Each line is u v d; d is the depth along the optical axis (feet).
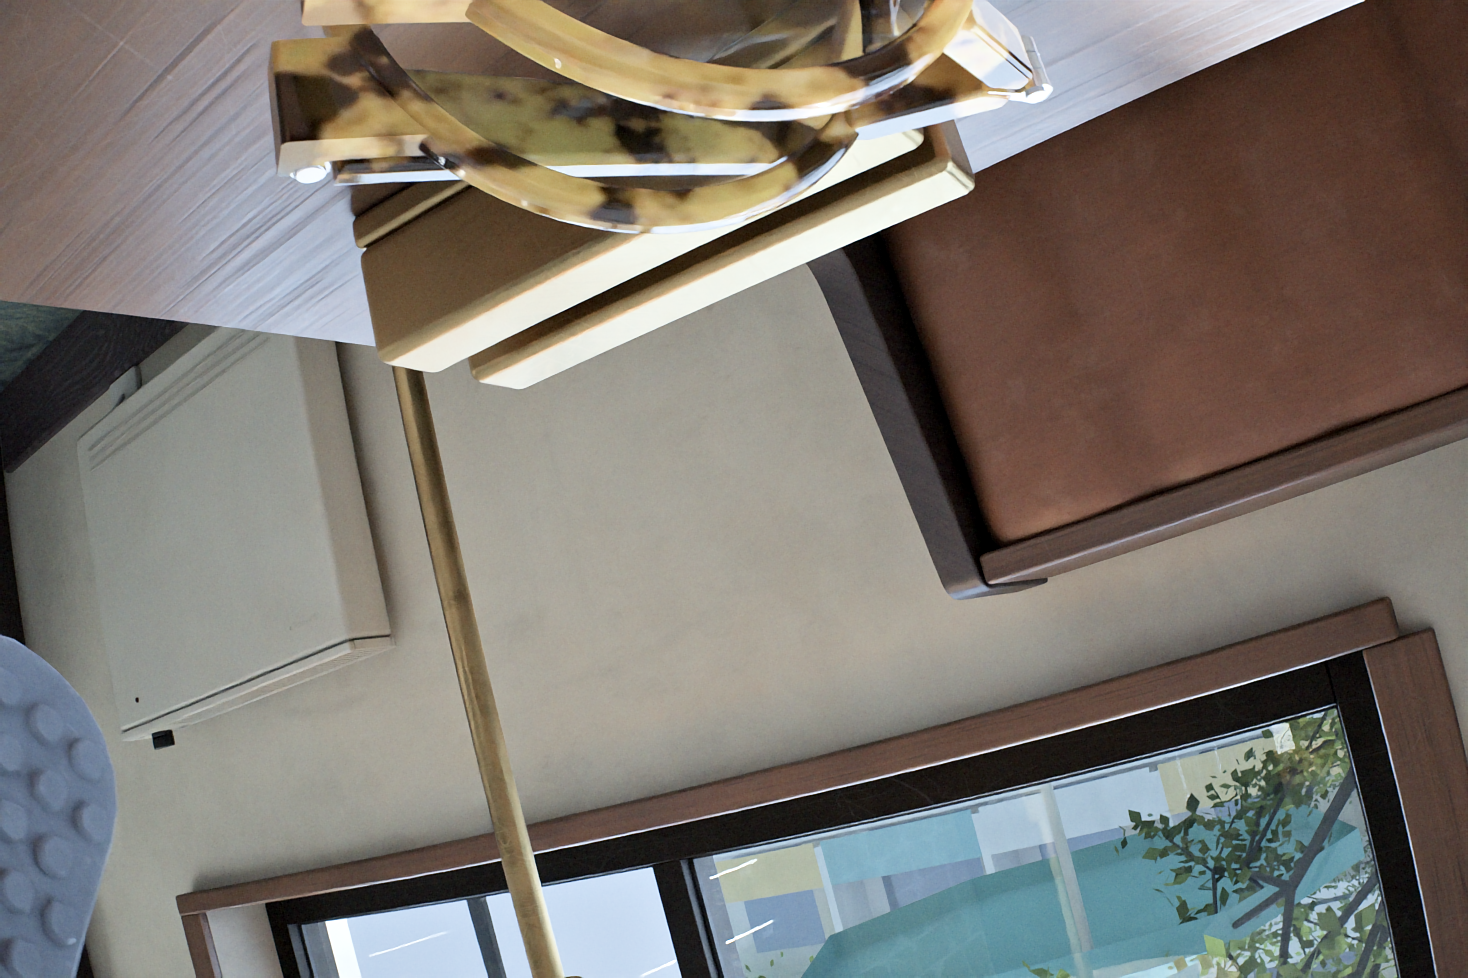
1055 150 2.600
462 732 4.369
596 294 0.854
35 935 0.234
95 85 0.632
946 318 2.787
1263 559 2.897
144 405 5.064
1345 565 2.785
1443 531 2.653
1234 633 2.934
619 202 0.446
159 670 4.991
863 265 2.849
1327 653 2.717
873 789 3.844
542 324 0.929
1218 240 2.438
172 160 0.736
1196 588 2.989
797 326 3.627
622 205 0.446
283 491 4.491
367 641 4.346
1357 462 2.381
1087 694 3.043
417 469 2.887
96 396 5.836
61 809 0.256
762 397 3.691
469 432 4.356
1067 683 3.172
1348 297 2.318
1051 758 3.528
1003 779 3.609
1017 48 0.475
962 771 3.681
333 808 4.780
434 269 0.845
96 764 0.269
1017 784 3.584
